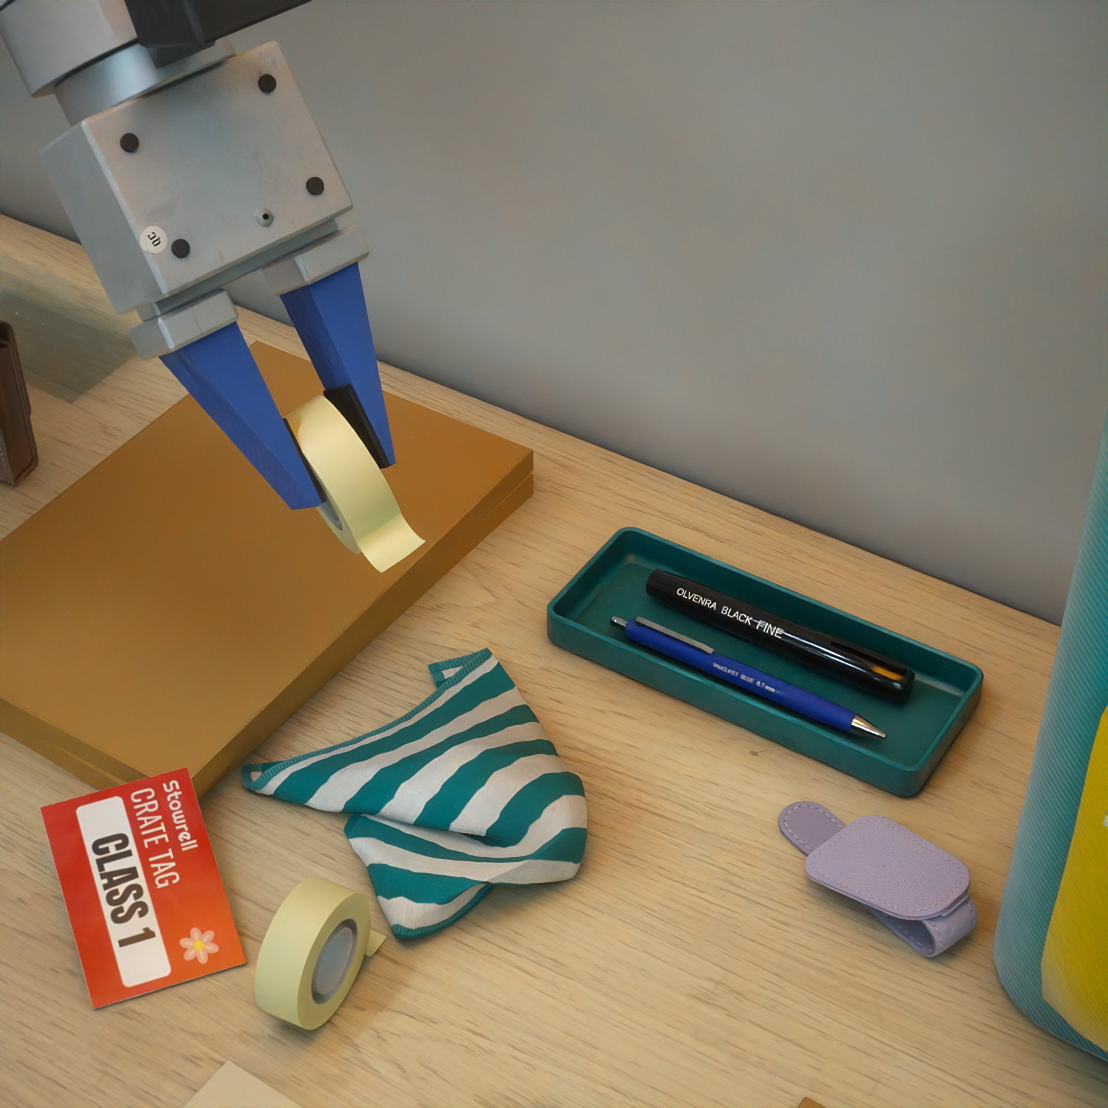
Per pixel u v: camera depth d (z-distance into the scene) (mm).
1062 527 923
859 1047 777
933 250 875
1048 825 720
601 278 993
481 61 956
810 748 883
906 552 986
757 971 804
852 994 795
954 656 908
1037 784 724
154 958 803
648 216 954
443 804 844
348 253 699
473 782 844
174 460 1008
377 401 708
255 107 673
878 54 834
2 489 1032
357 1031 784
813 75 858
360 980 802
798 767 885
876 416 947
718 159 912
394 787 852
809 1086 764
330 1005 783
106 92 653
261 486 992
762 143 893
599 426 1055
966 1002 792
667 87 904
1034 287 858
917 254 881
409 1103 760
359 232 702
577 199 972
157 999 796
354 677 929
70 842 825
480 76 961
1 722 899
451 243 1037
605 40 908
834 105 861
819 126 871
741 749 894
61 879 816
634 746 896
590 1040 780
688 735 900
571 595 949
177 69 654
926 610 960
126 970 800
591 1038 781
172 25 601
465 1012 790
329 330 699
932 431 933
